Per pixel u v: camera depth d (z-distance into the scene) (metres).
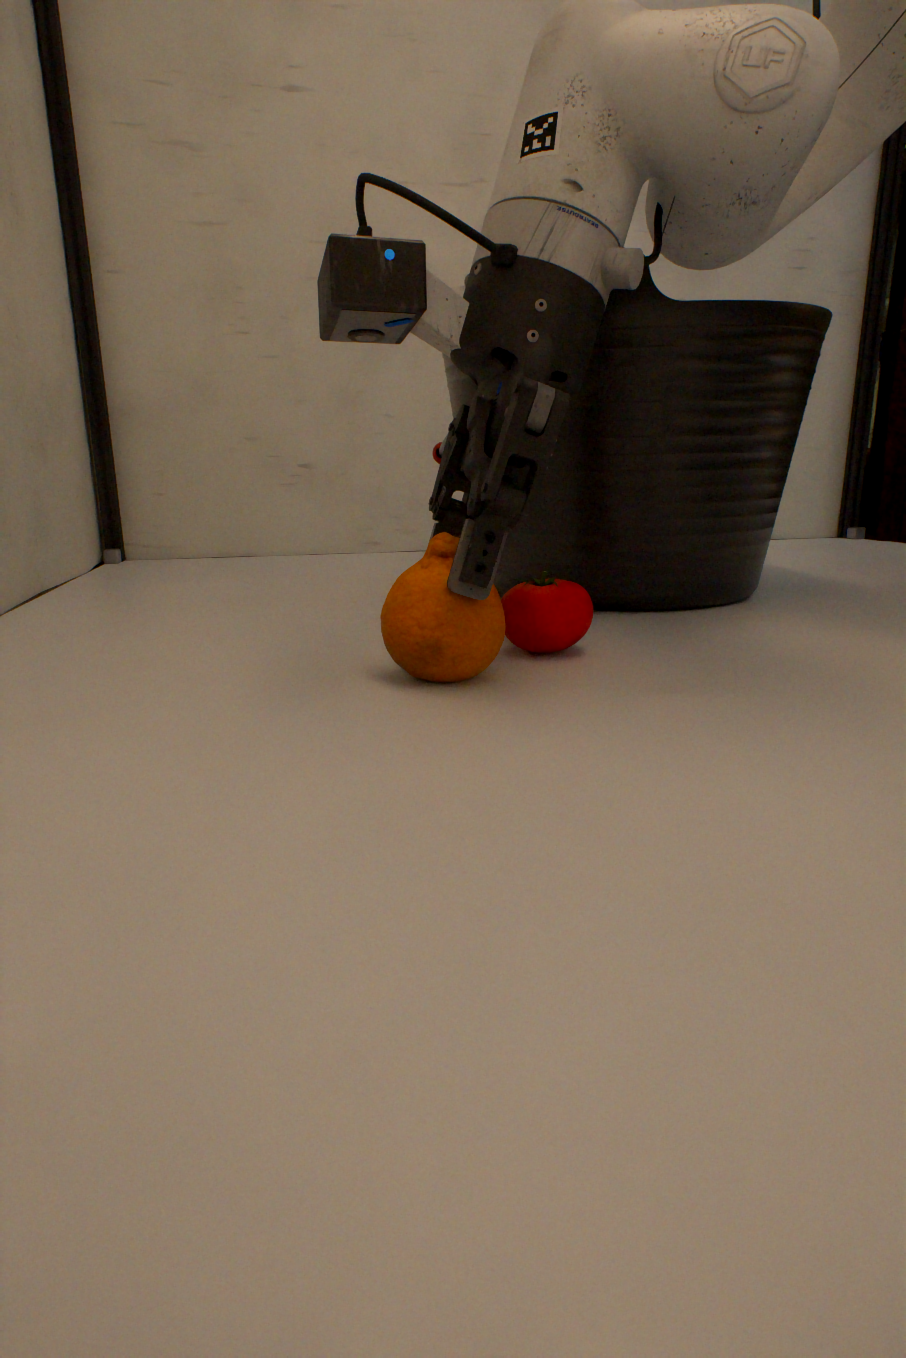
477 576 0.391
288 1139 0.139
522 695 0.405
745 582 0.652
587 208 0.384
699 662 0.469
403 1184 0.130
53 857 0.241
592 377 0.561
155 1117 0.144
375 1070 0.154
